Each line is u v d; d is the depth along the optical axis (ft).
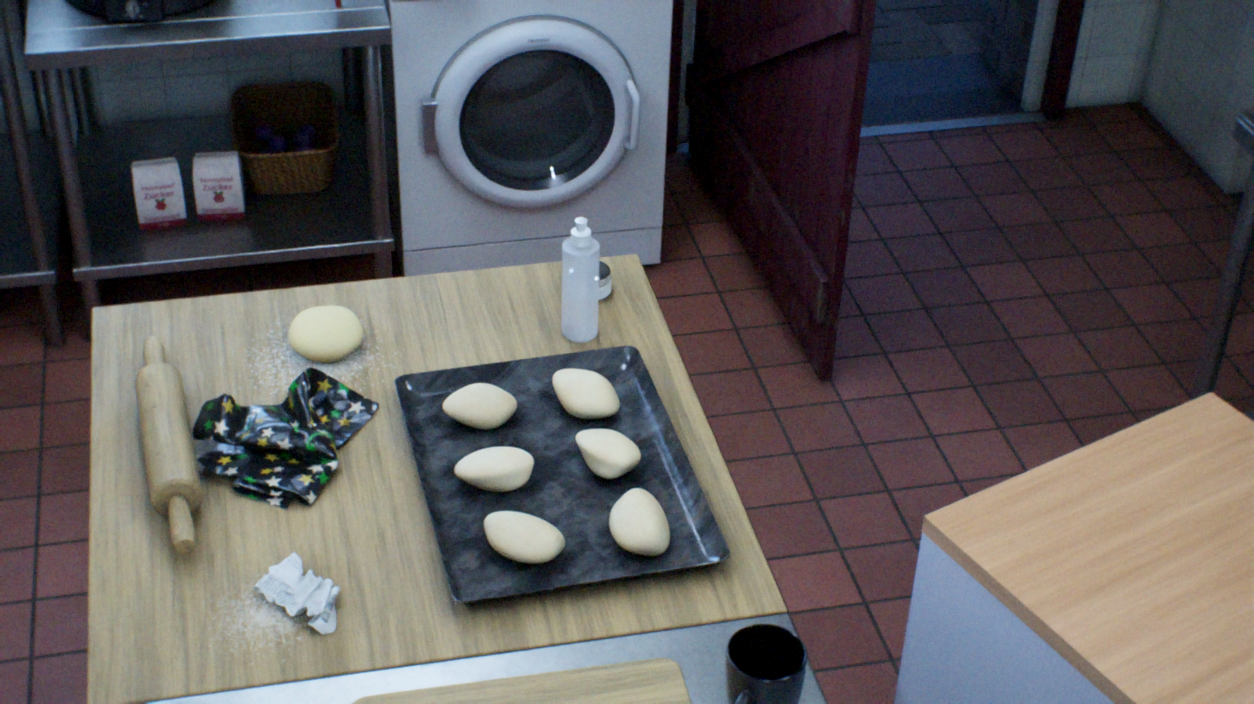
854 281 14.090
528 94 14.531
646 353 8.217
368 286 8.584
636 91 12.900
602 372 8.071
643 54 13.014
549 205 13.440
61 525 11.590
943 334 13.553
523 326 8.359
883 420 12.698
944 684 7.345
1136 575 6.858
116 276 12.844
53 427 12.380
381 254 13.246
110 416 7.744
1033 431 12.646
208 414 7.520
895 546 11.651
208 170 13.064
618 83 12.927
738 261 14.271
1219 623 6.663
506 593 6.927
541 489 7.420
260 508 7.298
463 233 13.560
